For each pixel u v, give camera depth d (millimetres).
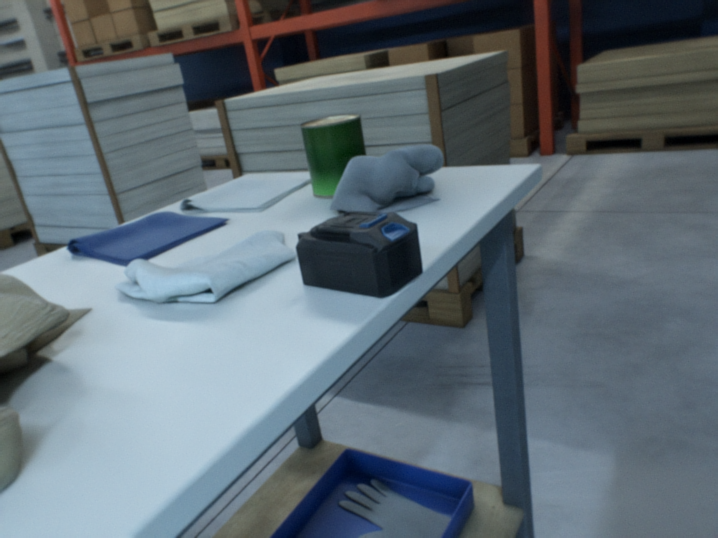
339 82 2375
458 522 1113
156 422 435
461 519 1125
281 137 2419
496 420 1111
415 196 895
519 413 1088
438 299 2300
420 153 859
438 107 2005
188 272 630
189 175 3958
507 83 2550
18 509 370
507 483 1157
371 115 2161
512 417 1089
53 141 3580
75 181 3630
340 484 1302
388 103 2107
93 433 435
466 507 1143
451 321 2309
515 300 1024
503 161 2627
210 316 600
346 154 950
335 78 2679
